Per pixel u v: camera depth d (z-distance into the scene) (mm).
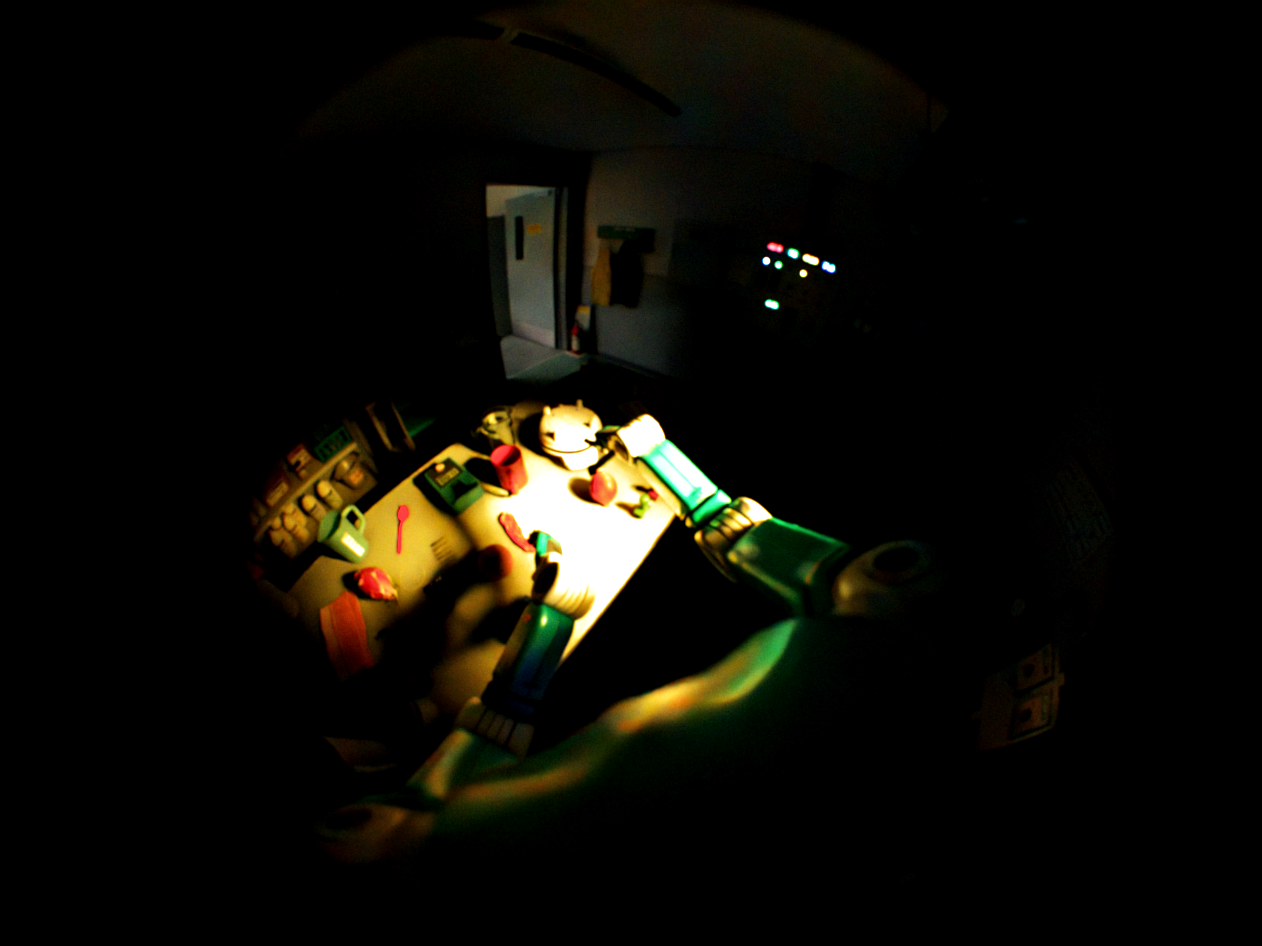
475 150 941
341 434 1322
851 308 1528
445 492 630
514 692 221
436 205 1101
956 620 69
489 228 2353
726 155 1172
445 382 1461
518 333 3537
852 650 56
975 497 944
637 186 1694
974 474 905
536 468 787
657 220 1875
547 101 545
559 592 286
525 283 2886
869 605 92
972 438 840
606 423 951
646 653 1218
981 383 1033
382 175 597
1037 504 468
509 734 181
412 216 1023
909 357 1360
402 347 1361
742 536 283
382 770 159
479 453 807
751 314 1899
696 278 1990
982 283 614
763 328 1917
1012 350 659
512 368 2939
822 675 54
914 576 89
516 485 709
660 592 1446
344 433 1331
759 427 2286
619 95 540
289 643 282
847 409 2032
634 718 67
